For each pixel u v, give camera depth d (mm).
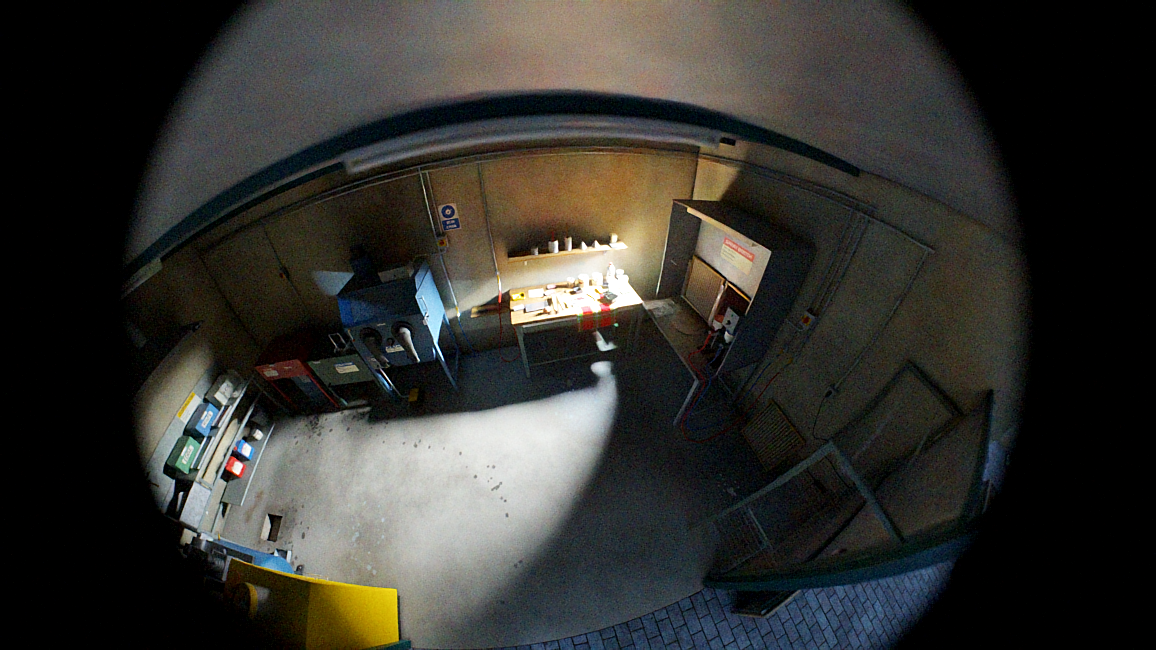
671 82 385
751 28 127
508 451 2324
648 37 196
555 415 2662
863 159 602
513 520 1804
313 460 1917
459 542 1607
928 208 619
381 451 2178
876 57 78
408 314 2103
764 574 844
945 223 543
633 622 1146
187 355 1087
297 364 1962
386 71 205
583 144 2193
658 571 1442
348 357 2174
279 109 161
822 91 206
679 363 3197
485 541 1641
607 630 1111
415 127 547
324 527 1413
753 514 1086
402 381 2957
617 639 1053
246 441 1665
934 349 685
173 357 896
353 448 2143
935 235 615
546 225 2620
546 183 2351
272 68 83
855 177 1013
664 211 2831
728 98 428
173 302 937
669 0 116
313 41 84
